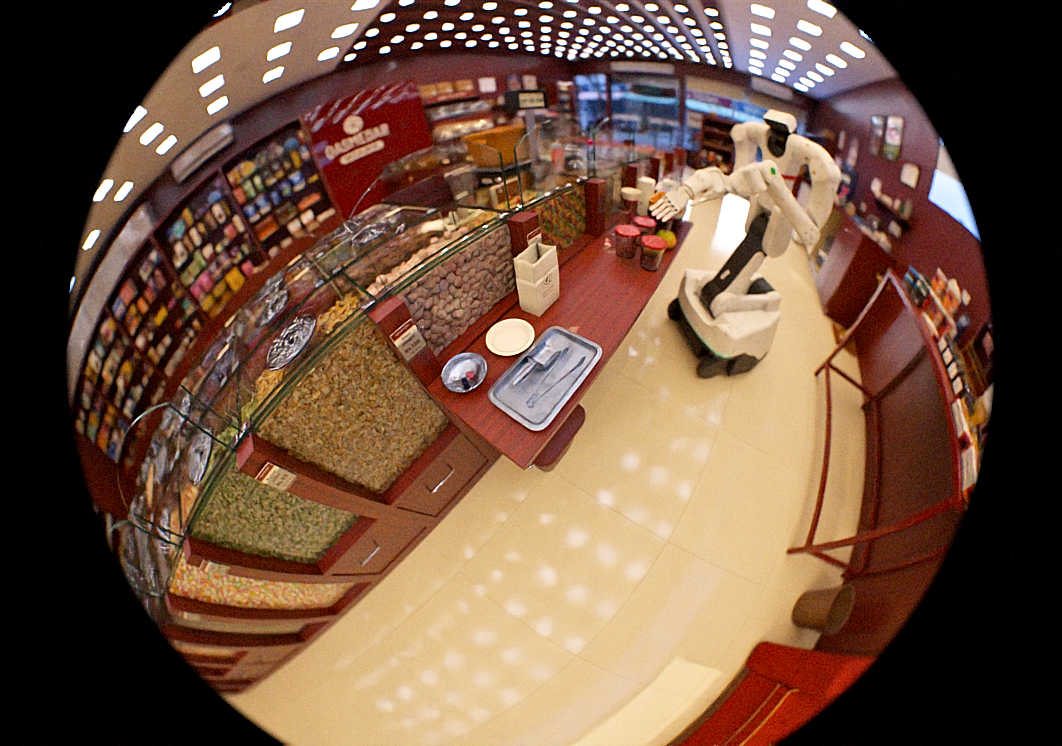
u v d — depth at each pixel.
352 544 0.563
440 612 0.704
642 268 0.787
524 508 0.998
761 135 0.521
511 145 0.994
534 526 0.944
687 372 1.307
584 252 0.875
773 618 0.393
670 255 0.828
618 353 1.446
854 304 1.080
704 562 0.712
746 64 1.539
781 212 0.625
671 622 0.574
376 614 0.662
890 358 0.622
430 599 0.743
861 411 0.829
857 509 0.498
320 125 1.741
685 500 0.908
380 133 2.445
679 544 0.793
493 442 0.491
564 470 1.086
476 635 0.637
